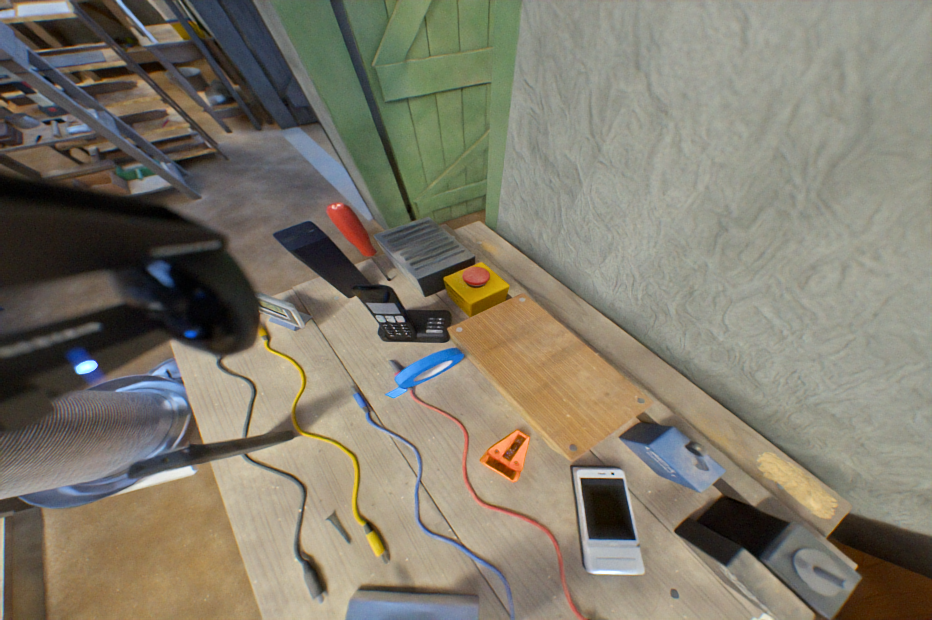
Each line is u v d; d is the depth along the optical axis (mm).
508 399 329
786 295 239
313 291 453
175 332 114
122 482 736
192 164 2046
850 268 196
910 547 313
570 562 278
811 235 200
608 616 258
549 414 278
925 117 138
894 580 283
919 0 121
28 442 540
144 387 871
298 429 337
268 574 270
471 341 321
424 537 287
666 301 347
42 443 558
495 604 261
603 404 285
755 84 173
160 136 2252
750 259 242
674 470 269
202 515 936
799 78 159
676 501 307
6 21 1232
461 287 375
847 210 179
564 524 295
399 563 276
